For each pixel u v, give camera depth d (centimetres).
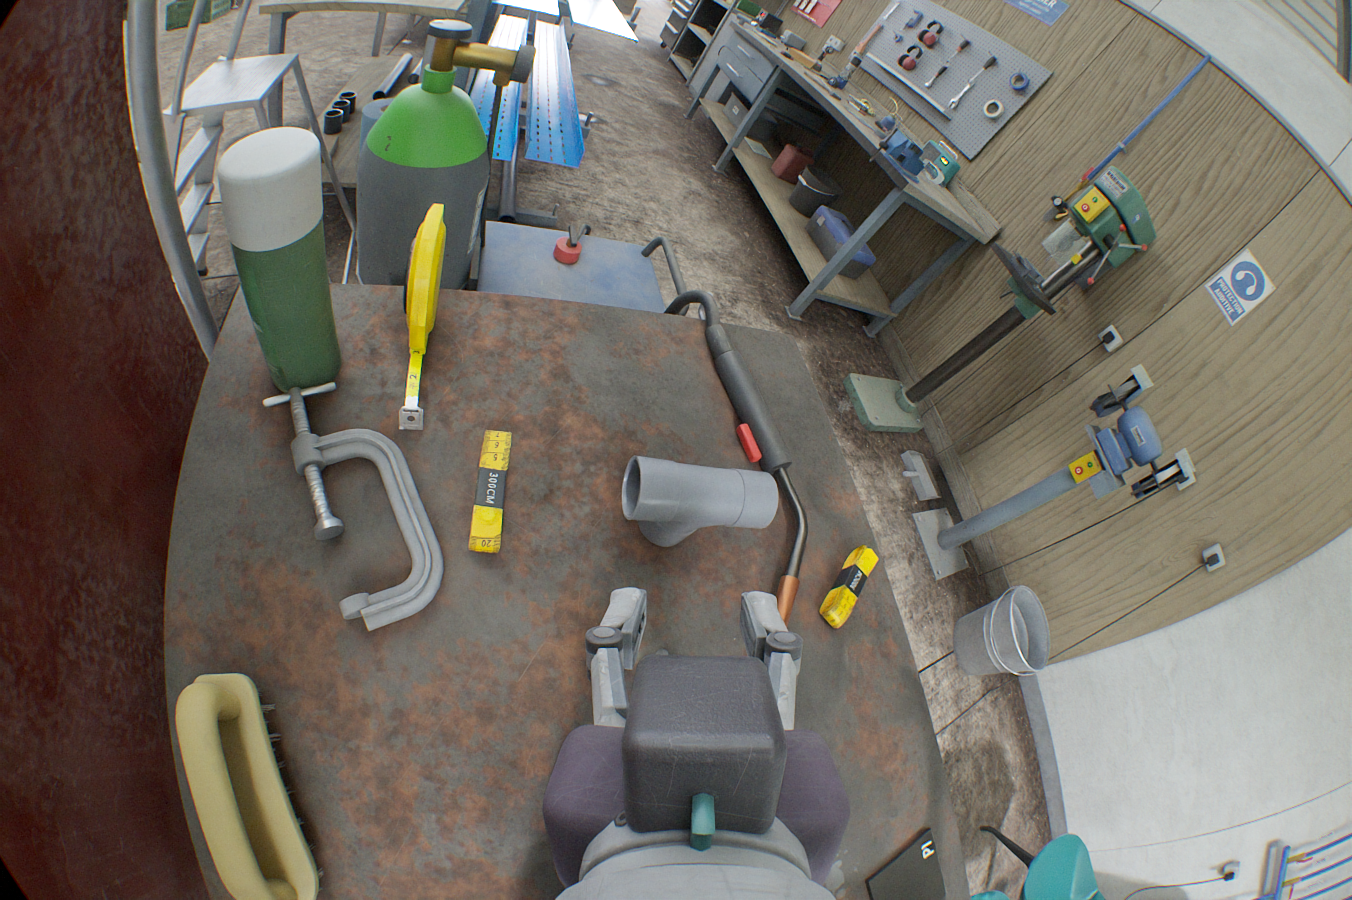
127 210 15.0
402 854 18.2
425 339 33.7
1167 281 121.4
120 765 10.3
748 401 47.8
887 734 38.3
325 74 171.3
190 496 21.4
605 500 38.2
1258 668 76.8
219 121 61.3
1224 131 78.1
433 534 29.1
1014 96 165.0
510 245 80.8
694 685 6.7
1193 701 100.3
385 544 28.2
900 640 44.9
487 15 146.1
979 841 123.6
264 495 24.8
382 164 45.8
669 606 36.0
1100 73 121.7
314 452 26.2
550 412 39.8
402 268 59.3
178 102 36.2
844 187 280.9
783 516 46.0
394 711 23.2
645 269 94.6
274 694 19.5
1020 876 119.7
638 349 48.3
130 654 16.2
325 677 21.9
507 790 23.8
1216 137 82.8
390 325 36.2
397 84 154.1
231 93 46.1
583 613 32.7
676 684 6.8
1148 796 103.0
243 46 151.5
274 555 23.6
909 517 194.6
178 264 24.8
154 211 19.2
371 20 227.9
